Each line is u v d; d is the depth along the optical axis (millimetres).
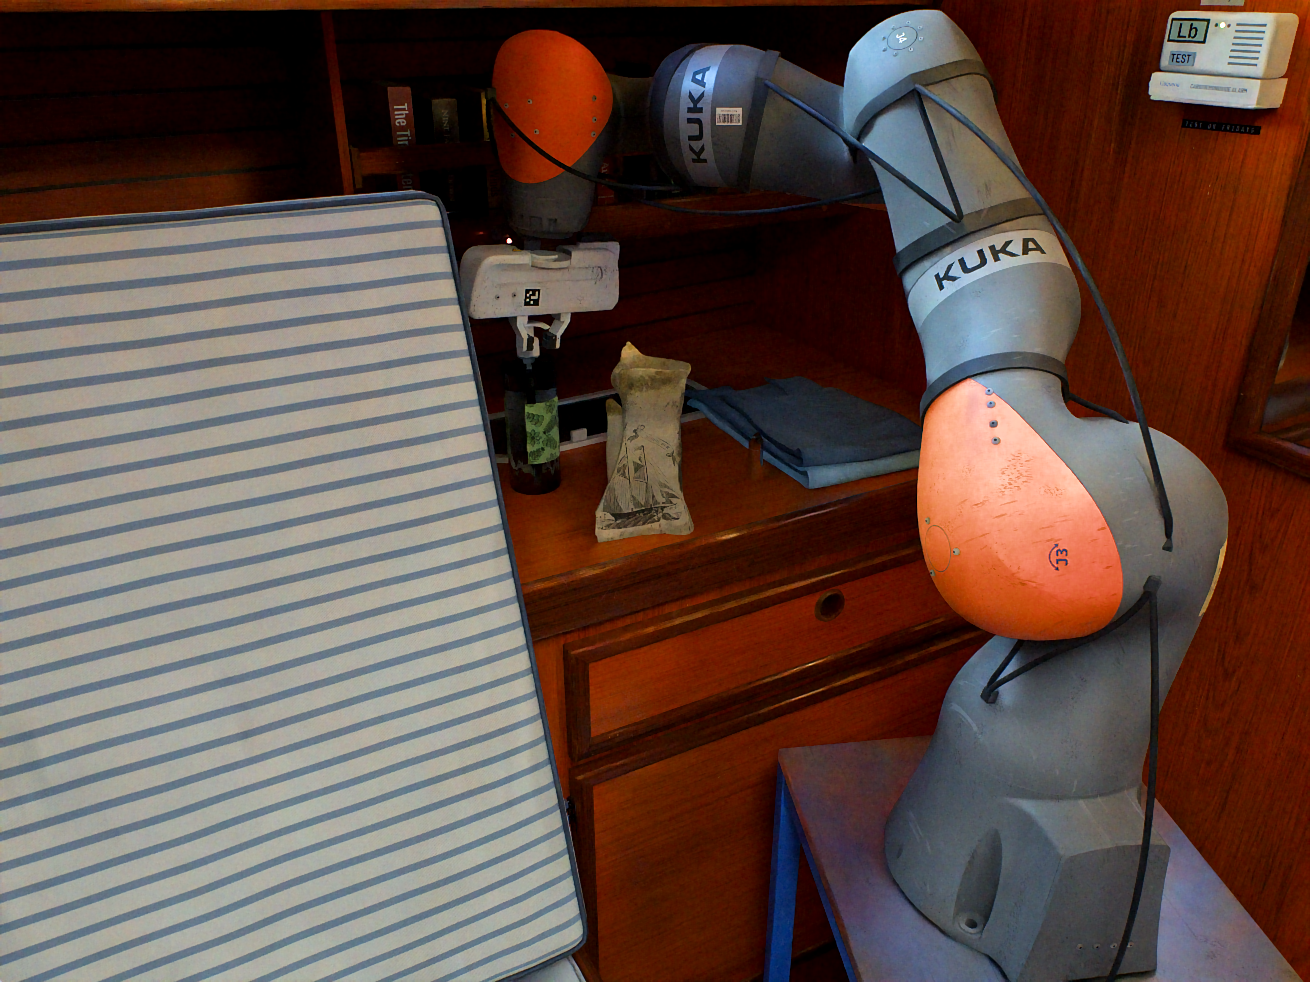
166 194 1365
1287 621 1178
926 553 811
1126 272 1264
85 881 756
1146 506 742
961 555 766
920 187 871
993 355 804
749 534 1152
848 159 1003
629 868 1280
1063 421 774
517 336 1229
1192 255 1184
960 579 772
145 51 1315
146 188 1350
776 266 1905
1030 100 1334
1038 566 739
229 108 1384
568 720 1142
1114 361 1307
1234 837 1301
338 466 827
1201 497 763
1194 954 890
